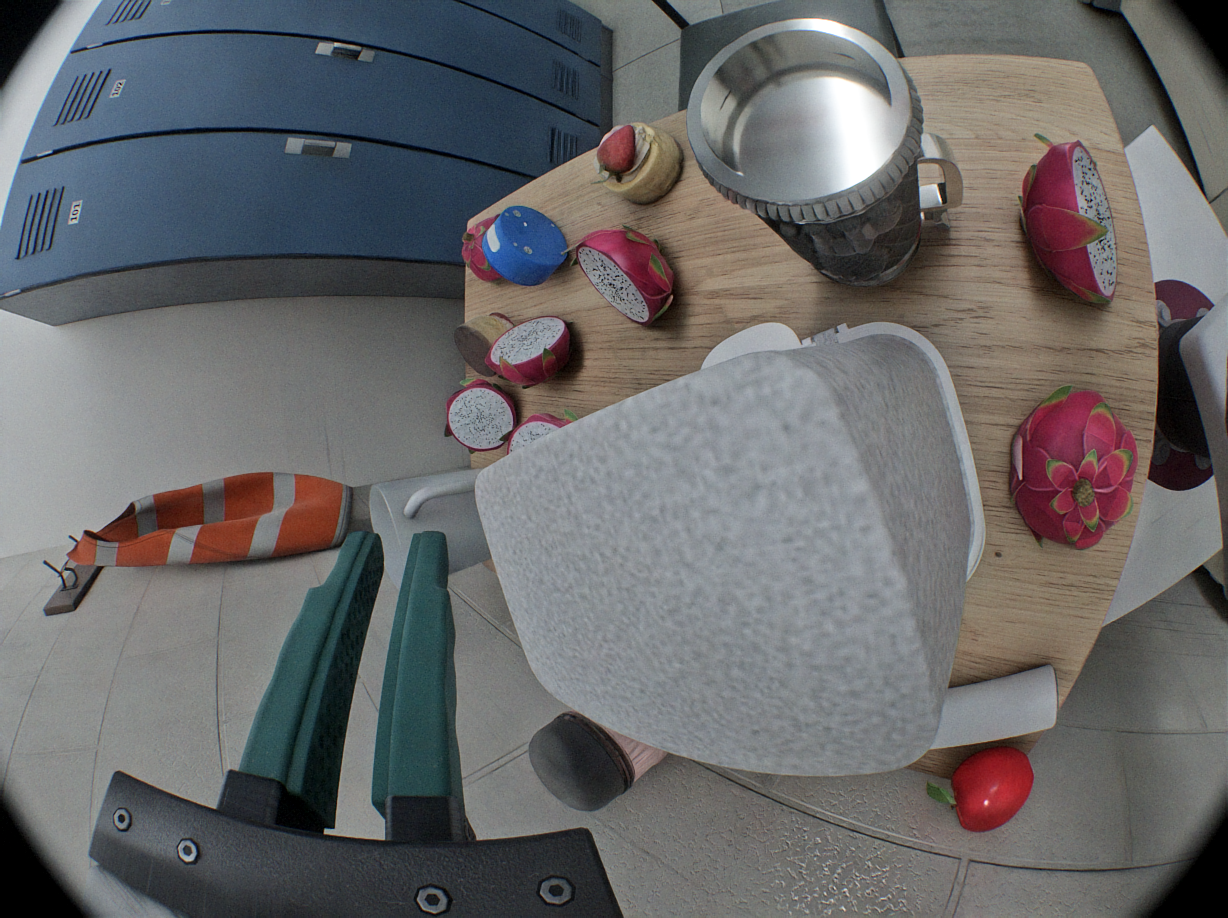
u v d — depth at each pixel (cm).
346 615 8.3
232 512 60.2
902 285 22.1
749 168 13.8
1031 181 10.7
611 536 15.4
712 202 30.6
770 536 11.0
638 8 102.3
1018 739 16.2
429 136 77.2
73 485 42.3
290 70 45.3
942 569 11.4
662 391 12.5
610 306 40.1
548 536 18.3
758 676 12.1
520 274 39.8
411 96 70.0
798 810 23.1
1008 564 18.8
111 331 49.7
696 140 13.2
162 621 34.5
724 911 14.9
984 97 13.4
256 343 88.3
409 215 79.5
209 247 47.3
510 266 38.8
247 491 62.8
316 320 101.7
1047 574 16.5
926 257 20.4
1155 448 12.2
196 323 72.2
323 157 60.2
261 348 89.8
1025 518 16.6
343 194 66.5
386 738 5.4
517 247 37.3
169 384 68.3
